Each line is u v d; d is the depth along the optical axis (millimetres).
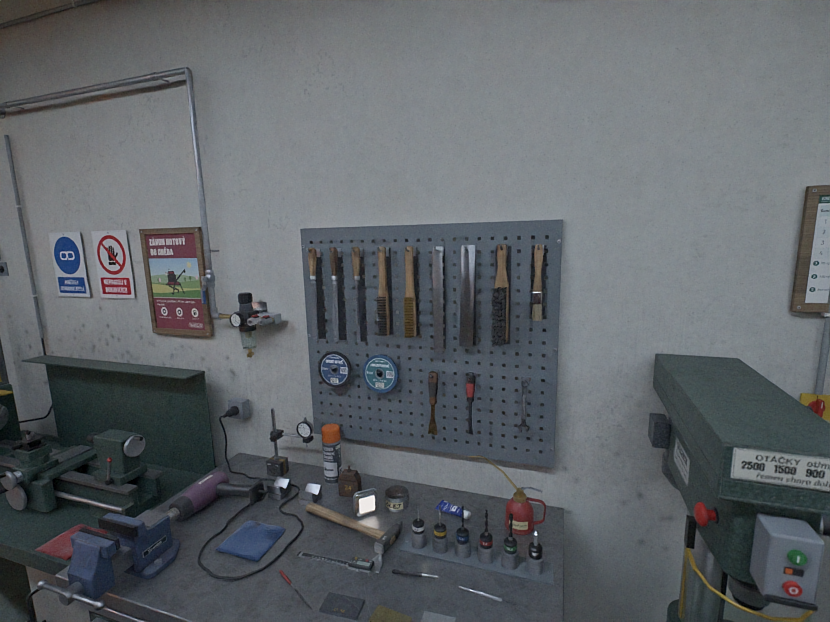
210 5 1453
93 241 1807
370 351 1444
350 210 1414
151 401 1756
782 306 1076
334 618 967
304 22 1355
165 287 1713
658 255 1146
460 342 1292
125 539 1088
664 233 1133
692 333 1151
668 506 1247
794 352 1084
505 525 1255
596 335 1231
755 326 1102
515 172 1227
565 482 1335
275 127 1452
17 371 2157
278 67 1411
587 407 1274
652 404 1214
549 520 1282
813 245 1020
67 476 1506
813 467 630
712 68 1040
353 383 1488
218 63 1481
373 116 1335
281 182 1481
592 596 1370
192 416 1694
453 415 1385
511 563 1084
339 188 1414
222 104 1504
